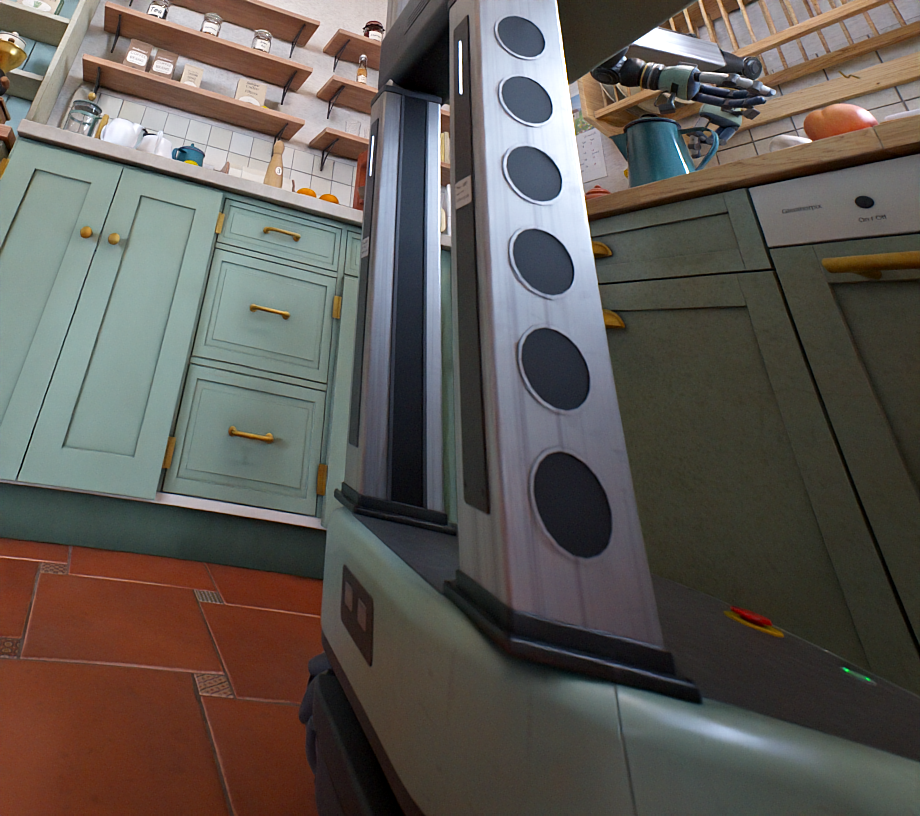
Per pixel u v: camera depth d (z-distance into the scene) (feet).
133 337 4.376
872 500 2.499
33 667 2.483
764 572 2.782
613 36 2.986
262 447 4.364
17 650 2.586
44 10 6.742
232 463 4.253
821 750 1.262
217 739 2.271
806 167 2.981
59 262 4.453
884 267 2.512
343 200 7.552
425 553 1.884
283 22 8.134
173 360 4.372
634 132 4.238
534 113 2.026
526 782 1.193
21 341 4.135
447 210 6.058
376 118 3.356
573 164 1.944
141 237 4.741
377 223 2.899
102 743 2.126
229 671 2.753
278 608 3.579
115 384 4.197
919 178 2.629
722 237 3.336
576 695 1.230
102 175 4.857
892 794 1.234
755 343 3.039
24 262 4.376
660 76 3.658
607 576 1.372
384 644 1.570
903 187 2.667
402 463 2.382
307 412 4.580
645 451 3.415
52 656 2.583
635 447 3.476
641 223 3.822
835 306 2.763
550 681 1.250
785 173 3.076
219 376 4.491
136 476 3.972
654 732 1.197
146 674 2.587
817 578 2.616
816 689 1.597
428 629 1.419
